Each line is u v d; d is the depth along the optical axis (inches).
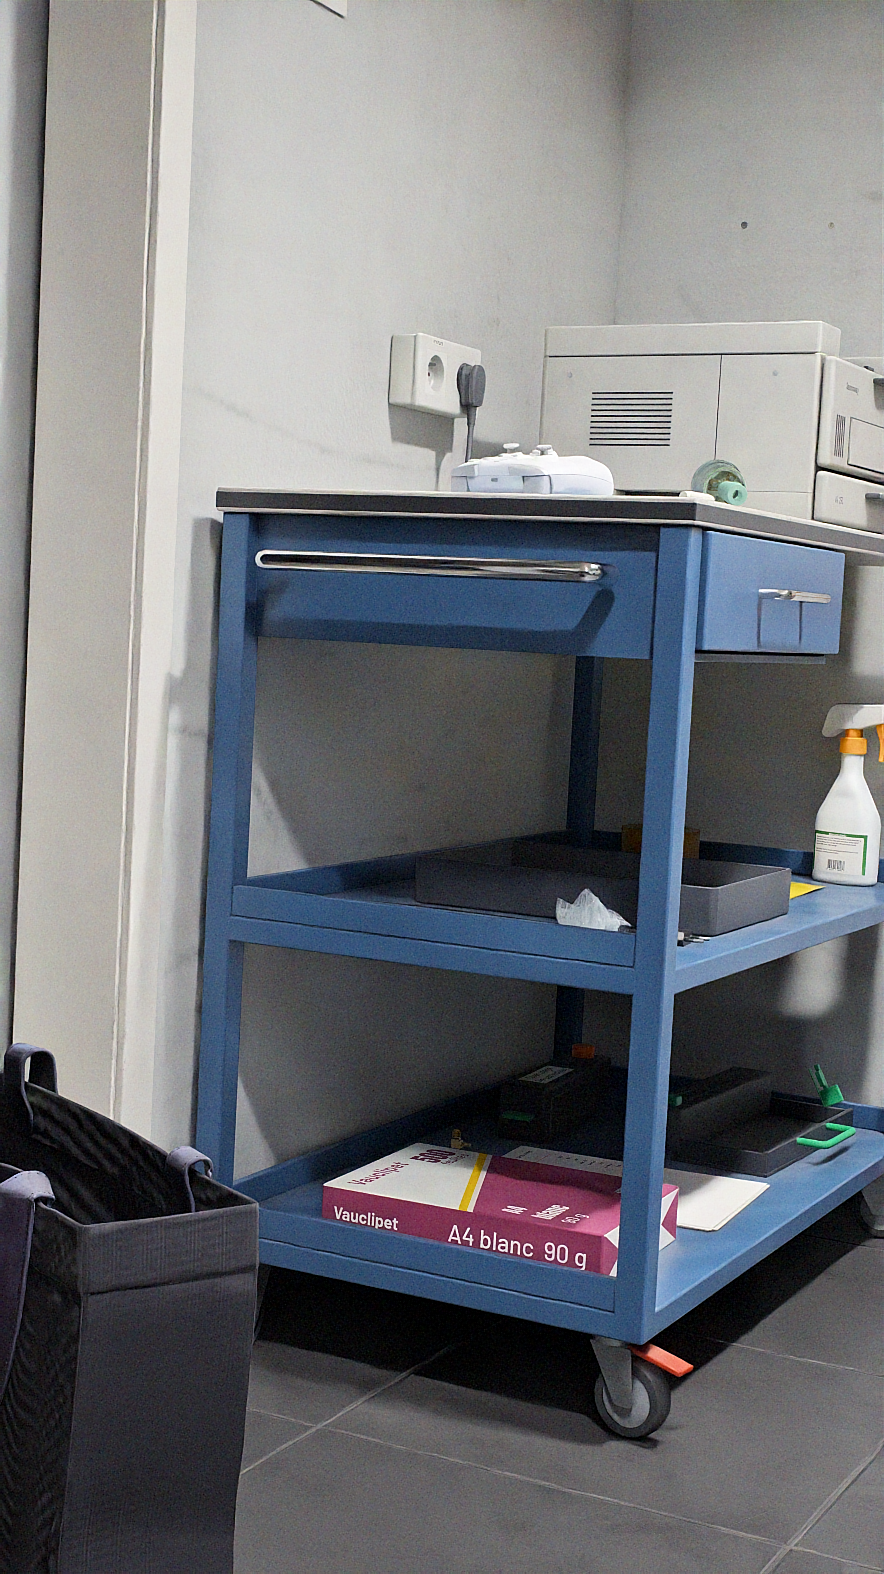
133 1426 44.00
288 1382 83.09
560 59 109.57
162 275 80.47
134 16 79.84
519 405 108.68
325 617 82.87
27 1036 84.24
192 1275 44.10
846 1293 98.08
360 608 82.15
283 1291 94.05
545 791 115.21
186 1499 45.15
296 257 89.29
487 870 89.58
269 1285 93.33
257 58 85.63
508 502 77.99
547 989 117.53
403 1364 85.72
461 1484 74.25
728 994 116.83
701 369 96.01
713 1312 94.30
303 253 89.74
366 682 97.28
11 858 85.32
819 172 112.56
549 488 83.60
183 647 84.36
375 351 95.60
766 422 94.69
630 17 116.68
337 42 90.77
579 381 98.84
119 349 80.82
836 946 113.94
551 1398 82.85
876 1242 106.61
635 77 116.98
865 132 111.37
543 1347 88.59
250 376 86.98
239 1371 45.13
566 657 116.18
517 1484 74.50
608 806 119.56
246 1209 44.80
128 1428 43.95
